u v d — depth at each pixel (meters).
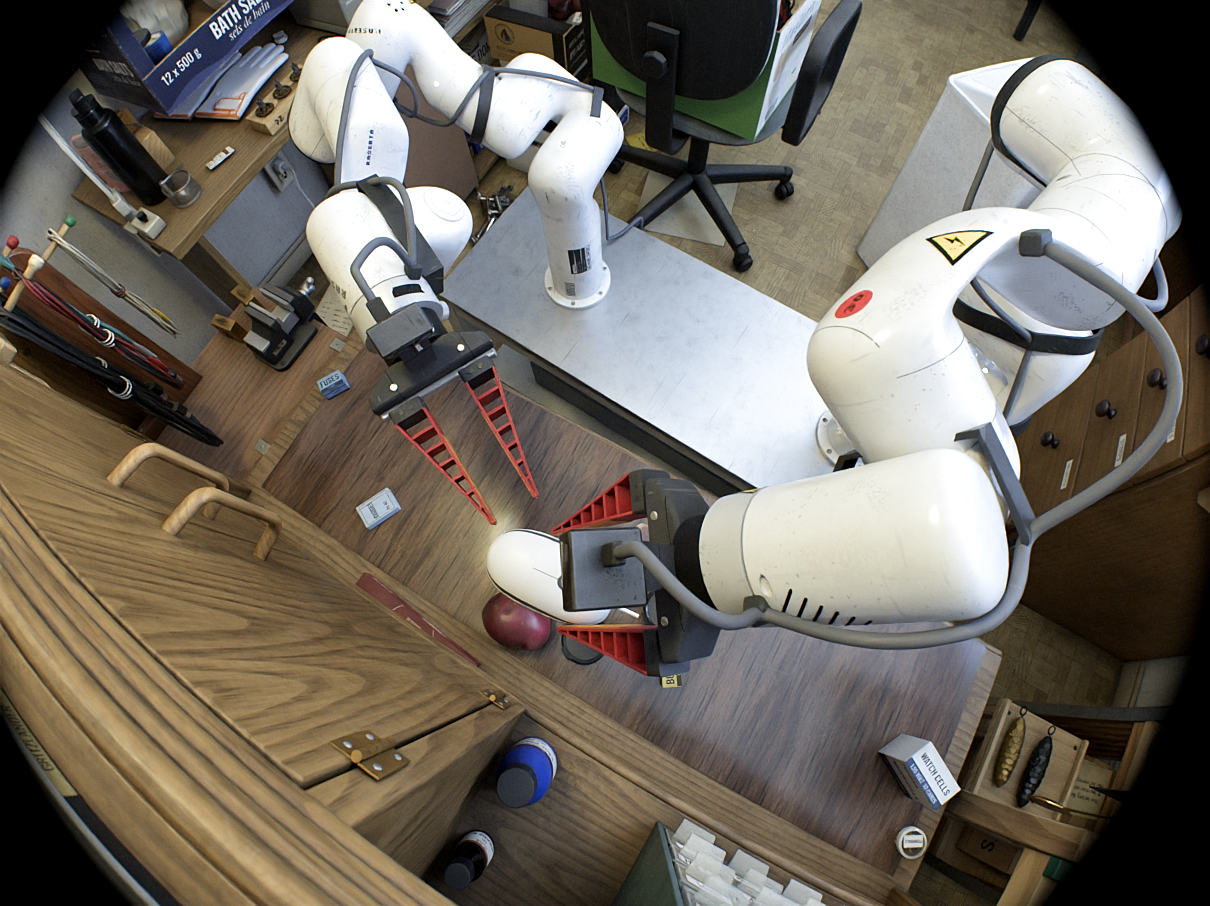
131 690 0.157
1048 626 1.310
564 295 1.018
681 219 1.764
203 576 0.311
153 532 0.323
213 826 0.128
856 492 0.240
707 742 0.677
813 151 1.841
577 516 0.440
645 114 1.223
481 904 0.476
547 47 1.385
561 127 0.766
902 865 0.614
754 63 1.008
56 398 0.472
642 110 1.329
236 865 0.124
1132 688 1.181
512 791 0.419
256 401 0.888
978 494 0.217
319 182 1.692
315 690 0.260
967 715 0.666
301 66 1.049
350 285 0.455
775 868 0.474
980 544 0.206
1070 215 0.273
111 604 0.201
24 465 0.263
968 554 0.203
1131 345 0.900
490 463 0.810
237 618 0.284
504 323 1.025
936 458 0.224
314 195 1.701
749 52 0.987
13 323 0.478
